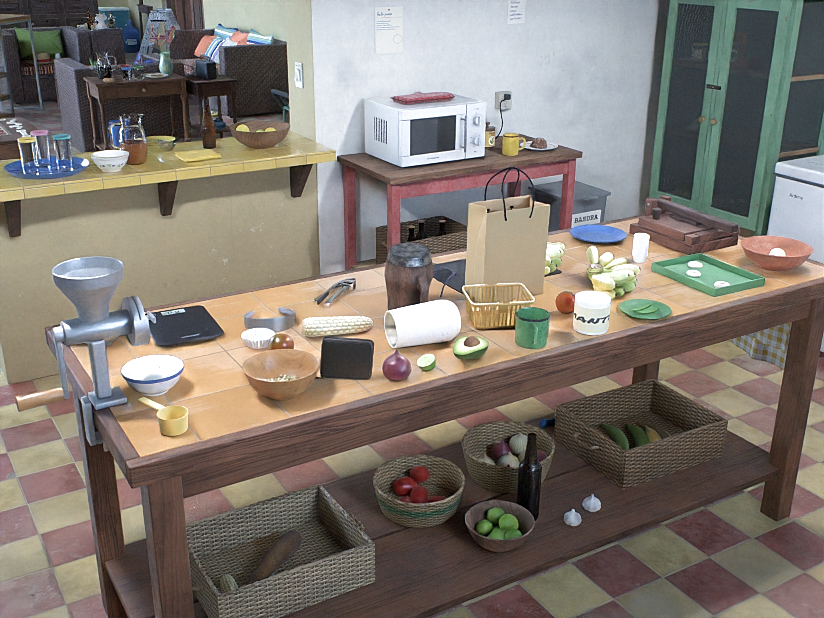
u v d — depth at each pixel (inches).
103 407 79.49
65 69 316.64
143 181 152.34
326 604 97.15
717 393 159.05
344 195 180.79
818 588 112.03
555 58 197.91
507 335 94.52
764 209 186.55
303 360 83.96
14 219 148.36
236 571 101.31
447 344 92.37
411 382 84.54
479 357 89.60
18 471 134.98
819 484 133.08
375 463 137.42
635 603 109.23
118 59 430.02
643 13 206.30
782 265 110.96
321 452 82.55
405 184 165.73
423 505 107.40
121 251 163.13
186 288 171.62
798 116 183.61
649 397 134.93
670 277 110.31
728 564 116.10
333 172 179.48
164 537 76.37
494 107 193.91
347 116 177.16
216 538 103.77
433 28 180.56
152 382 79.80
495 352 90.68
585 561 116.38
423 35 179.93
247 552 104.40
